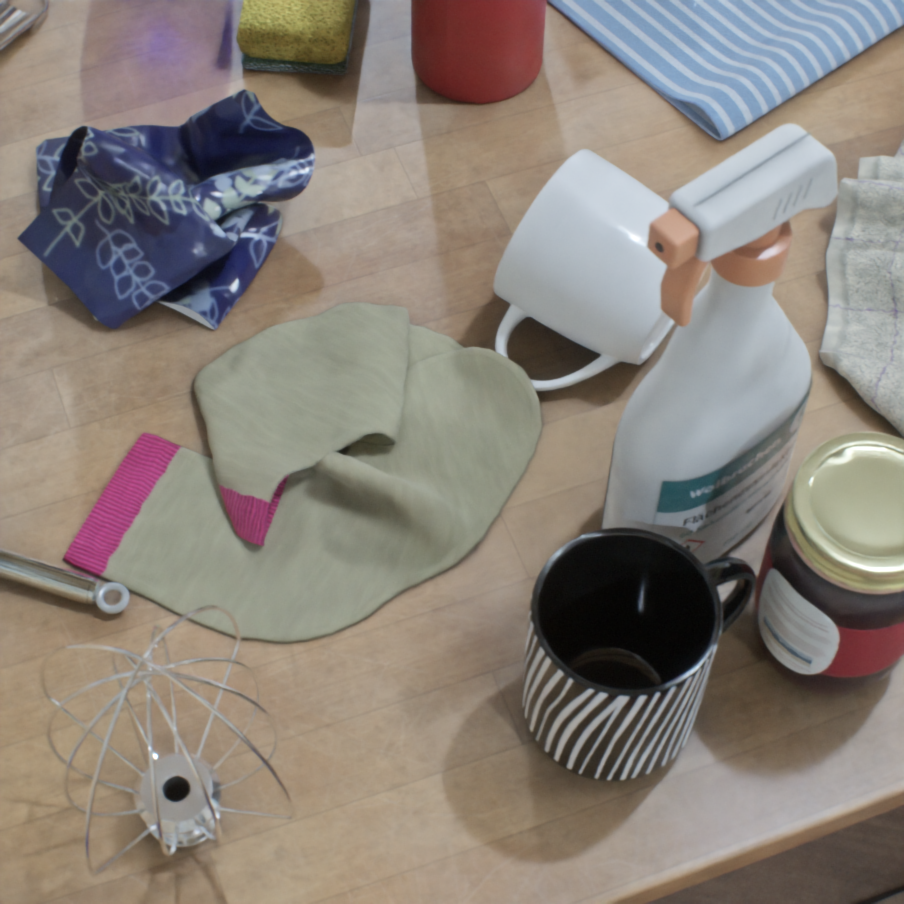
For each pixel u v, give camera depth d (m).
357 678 0.962
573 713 0.871
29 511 1.009
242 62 1.173
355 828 0.919
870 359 1.052
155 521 1.005
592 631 0.958
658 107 1.166
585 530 1.009
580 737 0.886
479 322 1.078
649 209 1.014
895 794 0.933
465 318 1.080
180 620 0.811
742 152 0.794
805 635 0.905
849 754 0.943
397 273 1.096
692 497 0.921
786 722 0.952
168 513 1.007
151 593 0.983
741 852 0.916
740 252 0.818
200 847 0.913
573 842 0.917
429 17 1.121
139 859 0.909
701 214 0.773
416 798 0.928
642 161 1.143
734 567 0.896
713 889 1.678
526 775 0.935
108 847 0.911
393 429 1.020
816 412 1.050
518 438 1.035
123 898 0.898
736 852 0.916
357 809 0.925
